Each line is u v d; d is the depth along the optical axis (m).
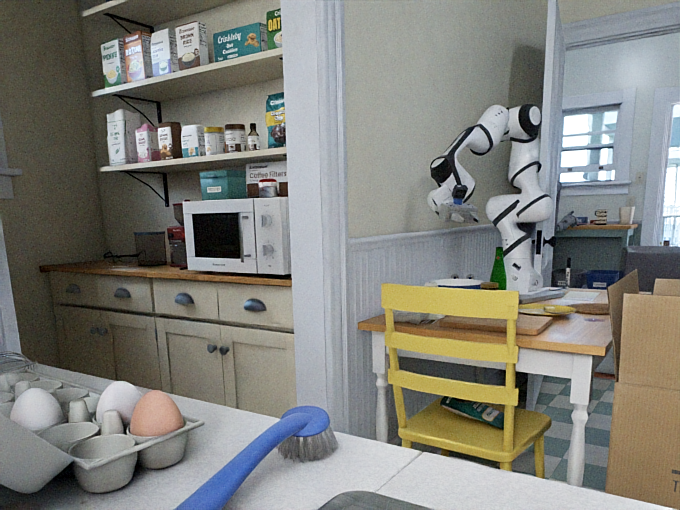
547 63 2.676
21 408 0.475
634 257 4.617
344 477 0.443
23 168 2.557
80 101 2.745
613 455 1.360
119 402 0.483
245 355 2.059
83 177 2.799
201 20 2.294
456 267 2.617
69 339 2.690
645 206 5.751
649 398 1.290
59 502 0.416
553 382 3.670
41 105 2.593
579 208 6.113
